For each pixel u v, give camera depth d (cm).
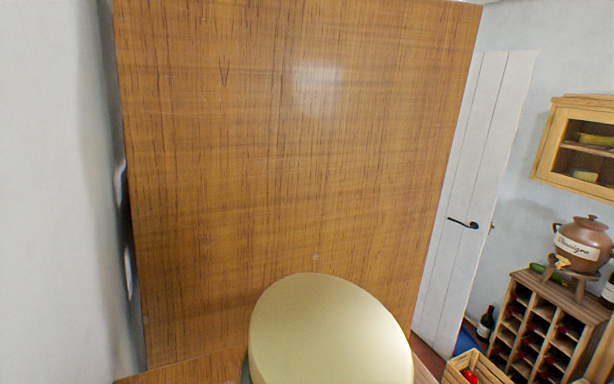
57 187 13.3
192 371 21.2
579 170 137.4
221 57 22.6
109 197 22.4
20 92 10.5
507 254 184.3
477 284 204.2
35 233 11.2
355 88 27.4
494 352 164.1
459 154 161.8
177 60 21.7
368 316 12.7
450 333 175.7
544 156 140.8
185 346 29.2
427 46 28.8
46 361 11.6
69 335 13.9
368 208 32.2
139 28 20.3
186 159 24.0
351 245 33.0
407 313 40.2
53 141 13.1
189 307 28.1
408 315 40.4
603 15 138.3
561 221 157.1
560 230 141.8
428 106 31.0
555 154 137.1
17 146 10.2
